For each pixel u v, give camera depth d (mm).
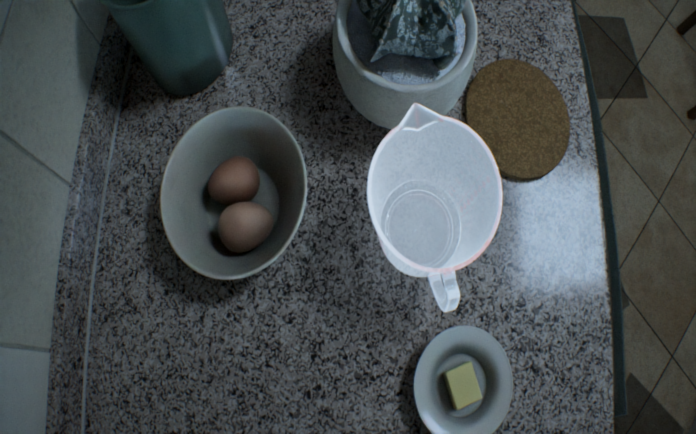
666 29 1620
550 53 532
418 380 419
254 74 522
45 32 370
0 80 314
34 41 355
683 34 1610
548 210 482
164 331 448
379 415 430
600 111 1514
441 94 422
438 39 387
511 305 456
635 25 1617
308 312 455
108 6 367
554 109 502
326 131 503
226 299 458
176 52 441
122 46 509
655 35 1611
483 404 425
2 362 318
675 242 1393
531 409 429
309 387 437
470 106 502
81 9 429
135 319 451
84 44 443
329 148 498
